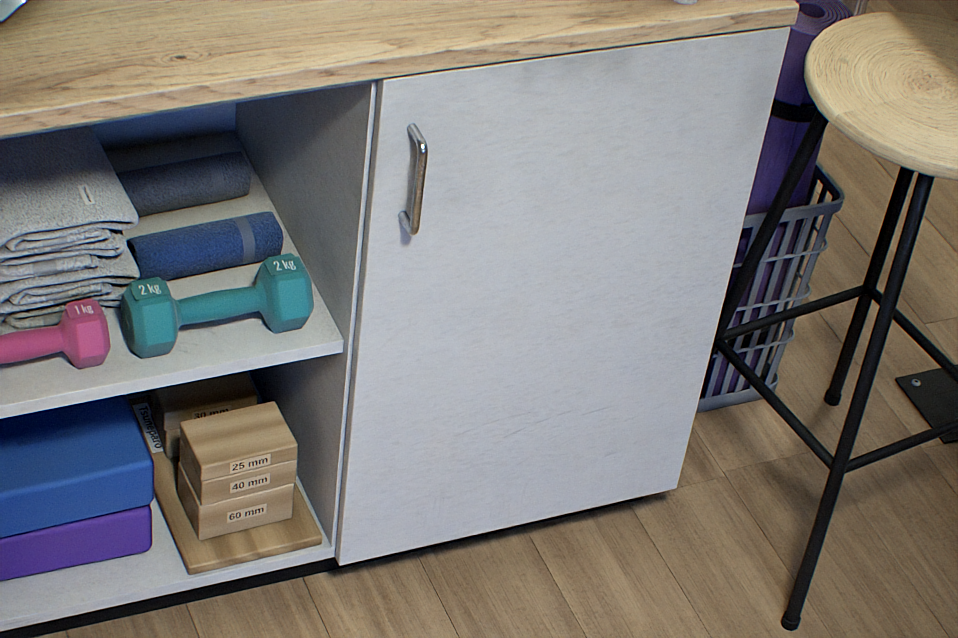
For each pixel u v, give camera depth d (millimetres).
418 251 2082
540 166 2066
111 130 2358
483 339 2215
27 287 2078
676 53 2030
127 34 1867
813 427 2776
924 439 2420
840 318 2958
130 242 2182
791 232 2559
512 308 2199
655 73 2038
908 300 3009
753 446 2734
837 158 3261
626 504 2625
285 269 2130
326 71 1867
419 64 1906
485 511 2428
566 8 1986
